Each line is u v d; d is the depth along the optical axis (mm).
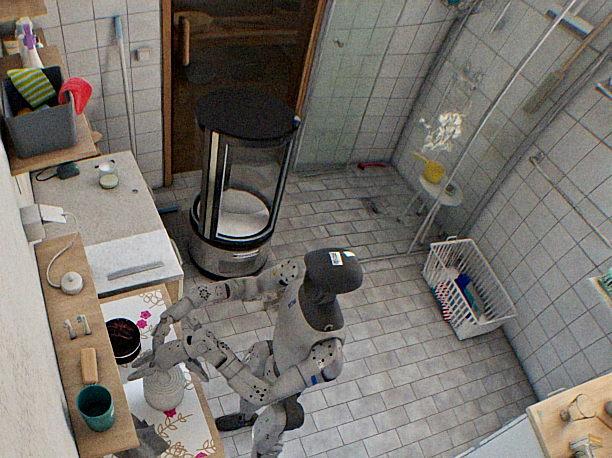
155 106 2205
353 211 2734
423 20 1911
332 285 979
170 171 2683
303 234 2655
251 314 2452
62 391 995
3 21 1100
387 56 2067
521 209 1969
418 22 1914
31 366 645
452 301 2462
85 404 963
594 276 1699
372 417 2240
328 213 2717
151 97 2141
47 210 1017
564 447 1282
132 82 2021
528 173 1853
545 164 1759
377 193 2810
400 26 1917
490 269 2295
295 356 1216
